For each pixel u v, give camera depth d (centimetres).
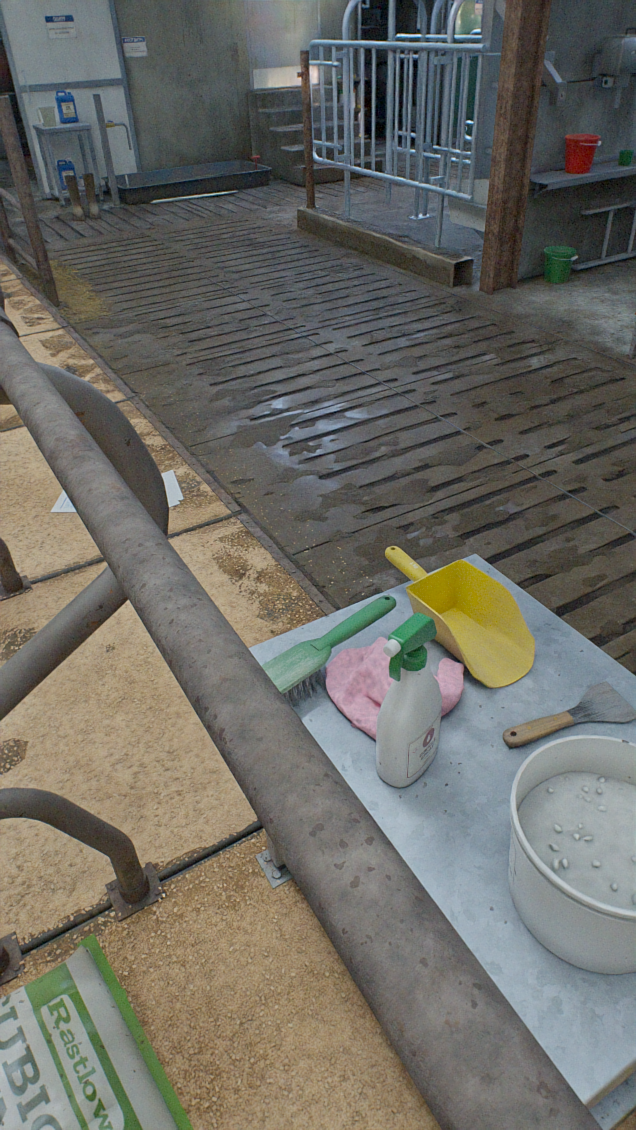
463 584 126.4
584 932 75.6
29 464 298.2
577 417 362.9
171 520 262.1
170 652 39.7
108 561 47.6
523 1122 21.8
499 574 136.0
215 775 174.2
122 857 140.5
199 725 186.6
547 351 433.6
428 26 965.1
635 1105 108.9
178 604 41.2
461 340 449.3
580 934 76.2
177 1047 128.7
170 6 805.6
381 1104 121.3
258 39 866.1
